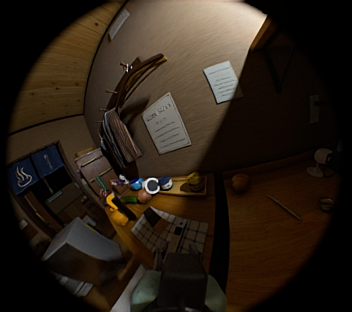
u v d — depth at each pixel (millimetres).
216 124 246
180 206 242
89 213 1201
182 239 132
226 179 309
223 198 399
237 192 209
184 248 109
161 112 304
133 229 192
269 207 105
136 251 116
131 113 368
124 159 471
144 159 510
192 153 346
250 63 79
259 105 141
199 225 153
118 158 516
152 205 294
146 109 324
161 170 491
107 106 395
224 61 115
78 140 704
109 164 751
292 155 121
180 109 271
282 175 135
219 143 275
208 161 332
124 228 202
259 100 132
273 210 91
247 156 242
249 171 242
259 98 129
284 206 69
